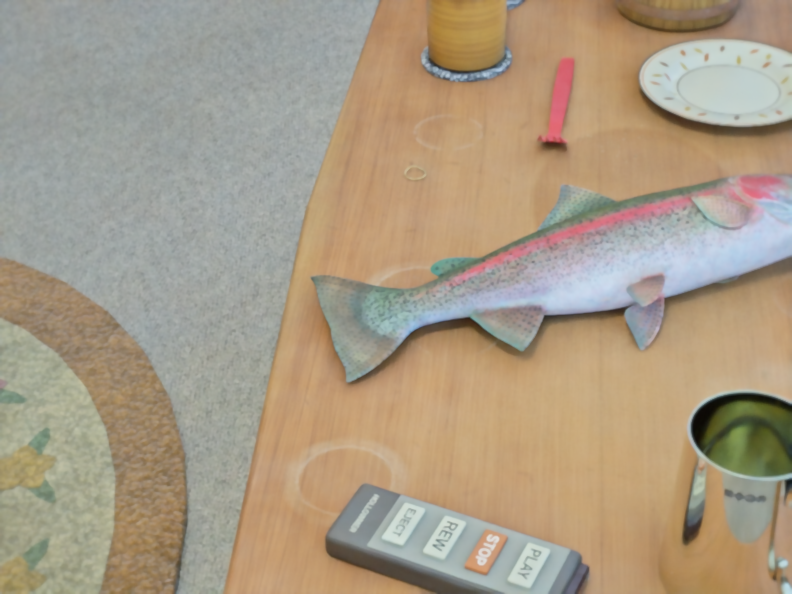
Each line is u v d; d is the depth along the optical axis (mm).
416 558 894
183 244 1969
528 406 1032
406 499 935
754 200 1112
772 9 1519
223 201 2051
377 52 1469
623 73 1418
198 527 1546
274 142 2176
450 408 1033
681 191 1134
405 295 1100
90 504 1564
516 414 1026
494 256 1109
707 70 1402
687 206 1113
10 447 1640
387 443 1006
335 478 980
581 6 1538
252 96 2290
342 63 2369
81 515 1551
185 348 1789
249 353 1777
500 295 1086
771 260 1122
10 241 1987
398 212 1235
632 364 1066
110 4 2572
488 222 1219
